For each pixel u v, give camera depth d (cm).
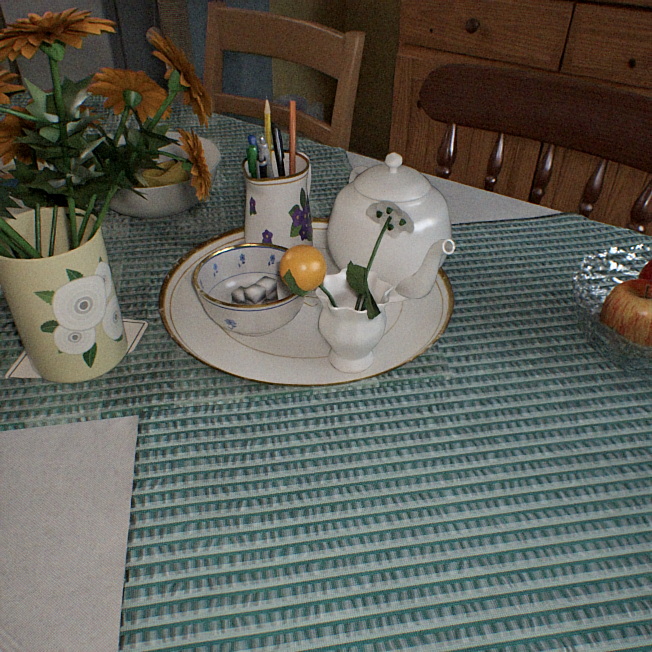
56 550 48.9
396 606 45.4
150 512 51.1
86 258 56.5
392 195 66.6
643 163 96.5
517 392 62.7
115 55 266.9
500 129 108.3
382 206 63.1
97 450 56.6
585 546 49.4
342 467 55.1
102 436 57.9
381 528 50.4
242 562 47.9
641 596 46.4
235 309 62.7
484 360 66.4
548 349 67.9
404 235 66.6
